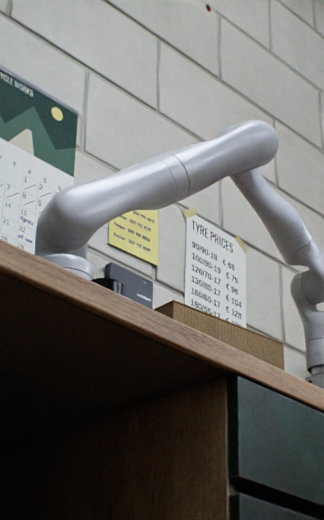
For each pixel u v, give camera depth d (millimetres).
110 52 2489
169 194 1887
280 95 3014
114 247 2273
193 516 1467
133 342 1427
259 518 1442
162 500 1517
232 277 2545
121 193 1822
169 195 1888
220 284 2501
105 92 2427
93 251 2224
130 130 2449
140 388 1571
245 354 1540
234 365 1512
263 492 1538
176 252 2423
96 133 2355
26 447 1771
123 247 2287
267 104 2944
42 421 1700
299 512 1562
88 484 1635
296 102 3069
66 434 1714
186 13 2789
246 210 2691
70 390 1582
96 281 1565
